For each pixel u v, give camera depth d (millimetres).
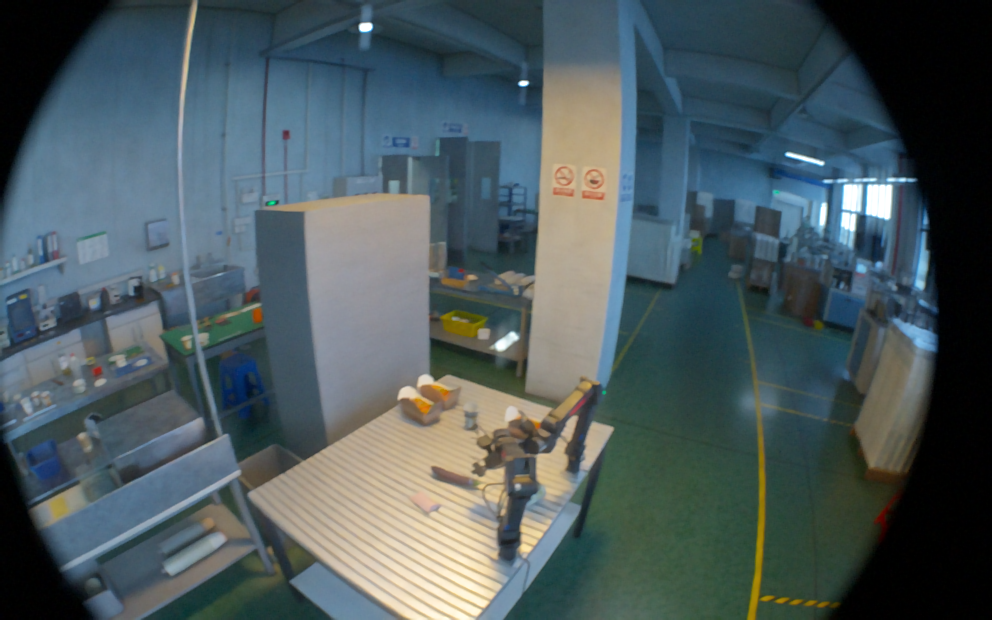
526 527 1451
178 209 1253
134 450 1256
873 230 8516
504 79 10072
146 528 1252
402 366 2590
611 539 2290
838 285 5906
